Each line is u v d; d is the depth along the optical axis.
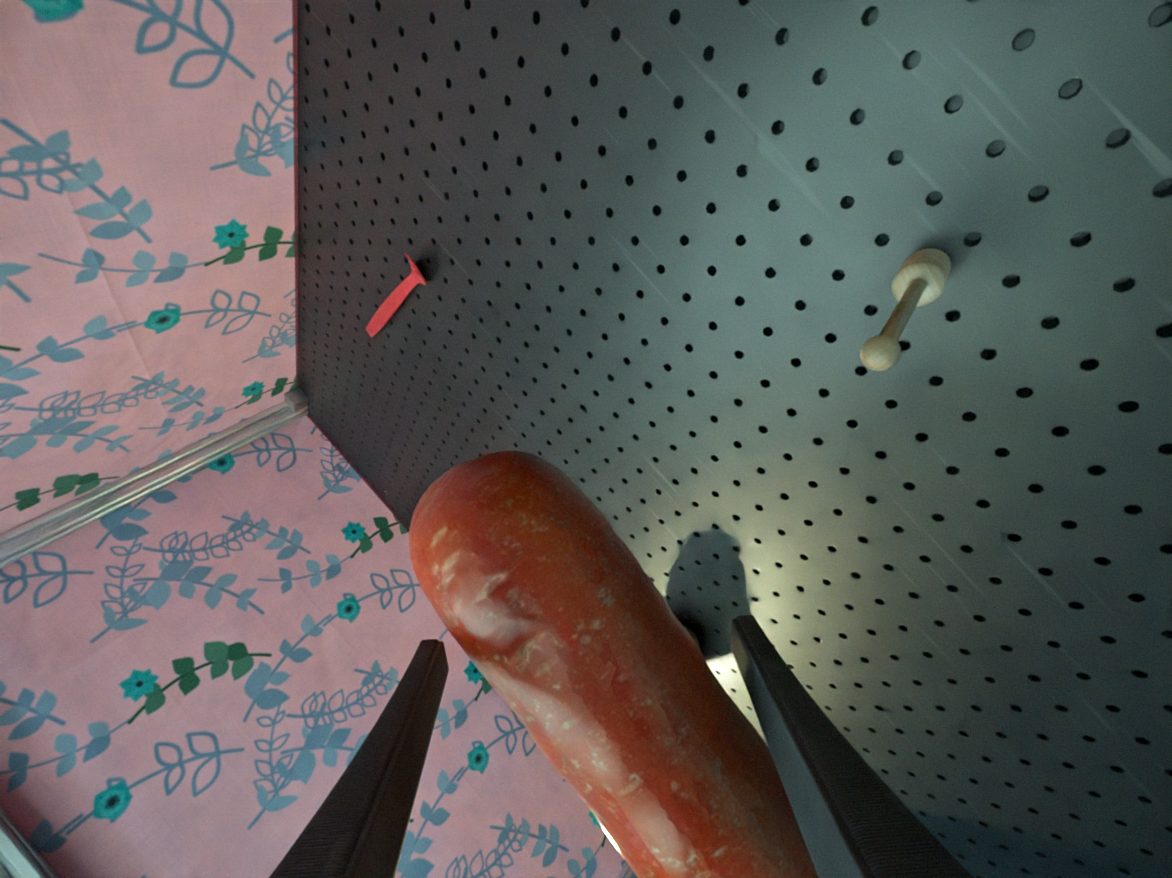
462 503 0.089
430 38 0.334
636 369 0.375
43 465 0.586
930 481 0.285
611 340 0.375
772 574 0.401
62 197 0.382
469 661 0.843
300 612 0.762
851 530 0.334
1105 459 0.231
